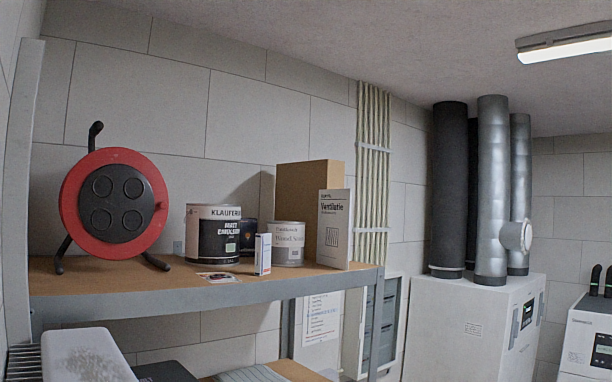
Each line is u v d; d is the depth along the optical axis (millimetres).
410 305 1849
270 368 1204
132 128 1013
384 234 1736
